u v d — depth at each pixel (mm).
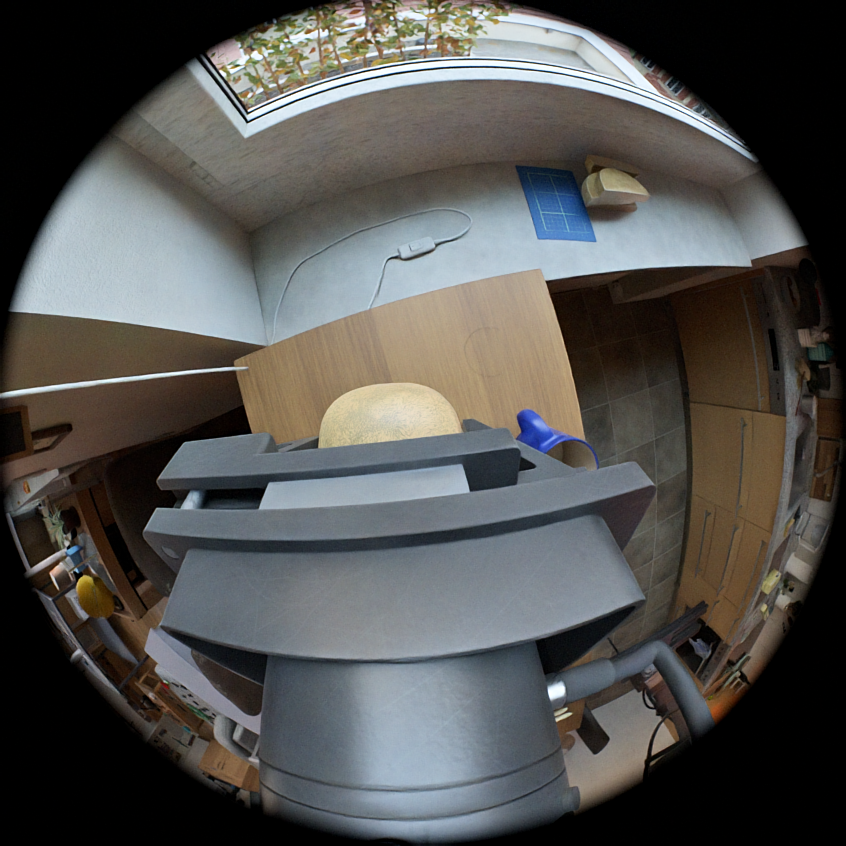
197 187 282
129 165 137
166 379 416
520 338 392
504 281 382
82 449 545
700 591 1240
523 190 463
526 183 459
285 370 399
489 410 404
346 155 359
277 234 478
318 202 470
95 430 454
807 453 628
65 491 1110
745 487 914
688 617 442
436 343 394
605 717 1676
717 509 1149
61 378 173
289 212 468
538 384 399
